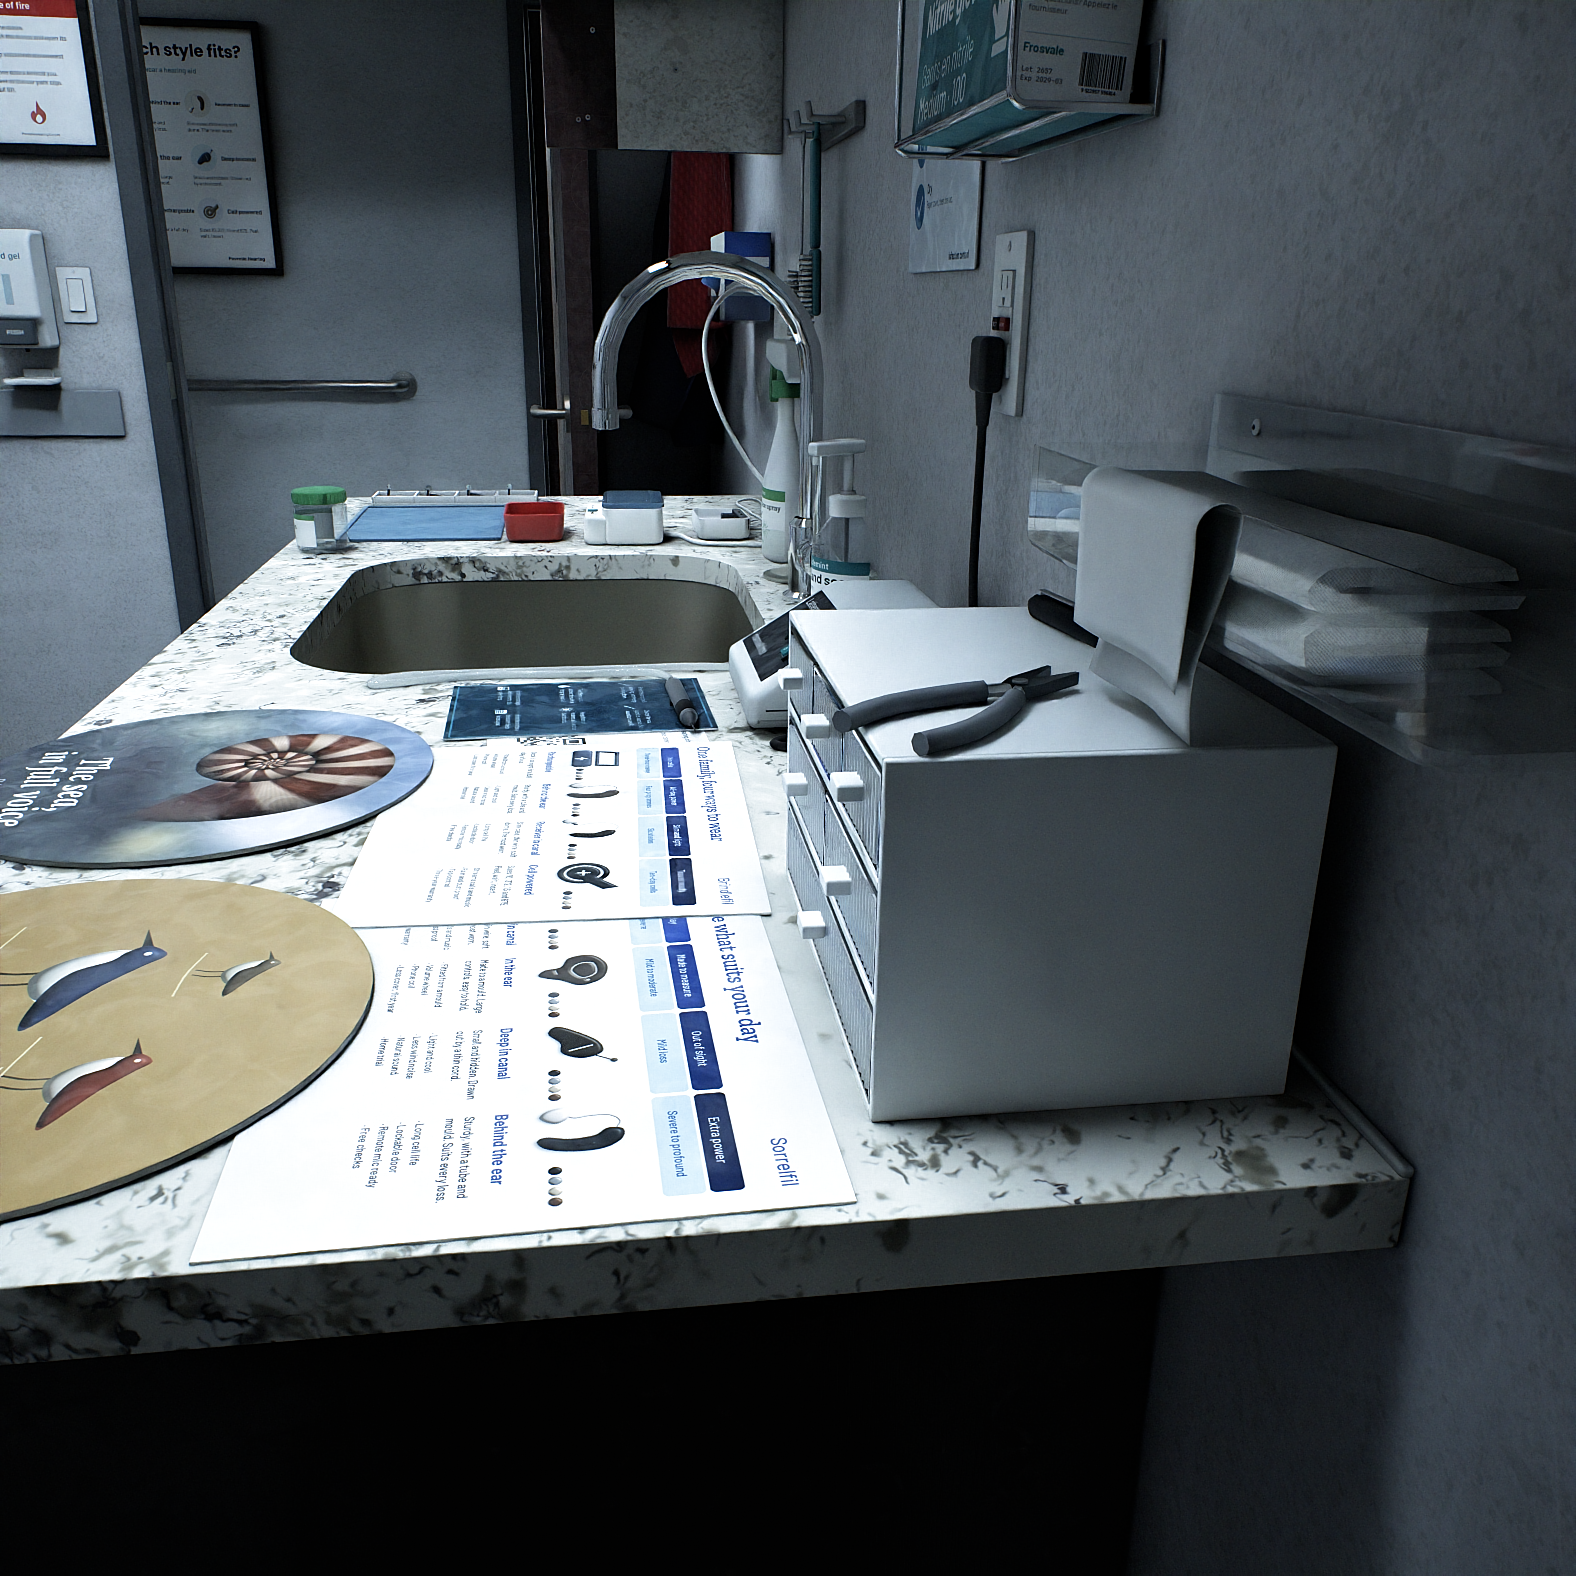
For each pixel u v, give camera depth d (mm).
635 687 1068
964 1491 743
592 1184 473
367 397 4574
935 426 1129
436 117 4322
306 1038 555
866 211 1375
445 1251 441
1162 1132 509
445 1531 703
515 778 863
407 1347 661
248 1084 523
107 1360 640
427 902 686
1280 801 490
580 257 2250
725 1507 723
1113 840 486
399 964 625
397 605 1577
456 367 4580
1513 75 415
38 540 3160
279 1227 449
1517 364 418
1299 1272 571
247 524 4658
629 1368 684
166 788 832
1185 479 571
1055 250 826
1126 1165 490
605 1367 681
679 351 2696
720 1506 723
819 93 1622
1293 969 515
